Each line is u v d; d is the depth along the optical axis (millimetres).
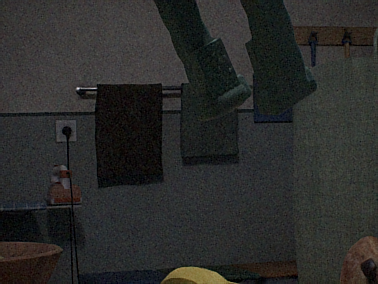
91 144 4637
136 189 4695
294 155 1232
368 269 878
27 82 4558
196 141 4676
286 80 607
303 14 4948
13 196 4532
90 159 4635
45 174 4575
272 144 4891
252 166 4860
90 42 4643
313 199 1182
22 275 965
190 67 666
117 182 4670
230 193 4826
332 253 1140
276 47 602
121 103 4586
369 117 1073
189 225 4766
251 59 616
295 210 1229
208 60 658
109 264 4653
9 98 4534
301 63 612
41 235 4566
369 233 1071
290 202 4913
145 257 4702
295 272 4435
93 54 4646
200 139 4688
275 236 4888
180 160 4758
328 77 1134
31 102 4562
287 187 4910
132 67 4698
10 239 4525
